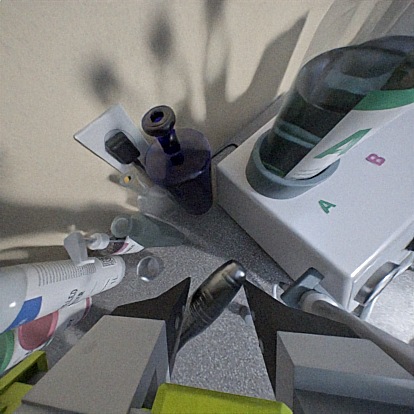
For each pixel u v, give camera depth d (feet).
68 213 0.755
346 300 0.443
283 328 0.177
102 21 0.376
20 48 0.331
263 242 0.719
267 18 0.670
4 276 0.481
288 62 1.021
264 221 0.511
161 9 0.429
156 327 0.179
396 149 0.412
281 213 0.420
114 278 0.906
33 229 0.692
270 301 0.241
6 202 0.537
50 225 0.738
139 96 0.564
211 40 0.583
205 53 0.606
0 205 0.532
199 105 0.789
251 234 0.810
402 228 0.352
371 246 0.351
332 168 0.331
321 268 0.405
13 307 0.462
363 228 0.366
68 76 0.408
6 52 0.323
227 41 0.628
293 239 0.422
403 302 0.678
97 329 0.180
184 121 0.804
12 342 0.770
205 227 0.999
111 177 0.764
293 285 0.443
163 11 0.435
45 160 0.519
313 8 0.805
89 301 0.975
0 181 0.482
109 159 0.653
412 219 0.354
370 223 0.367
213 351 0.765
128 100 0.549
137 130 0.638
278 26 0.742
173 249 0.995
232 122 1.124
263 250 0.876
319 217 0.396
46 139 0.478
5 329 0.463
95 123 0.515
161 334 0.176
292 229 0.404
